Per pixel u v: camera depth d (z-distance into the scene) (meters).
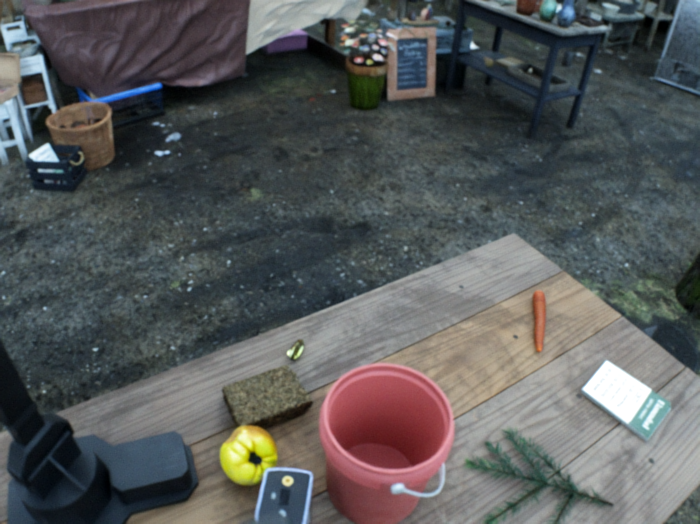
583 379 0.983
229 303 2.173
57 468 0.688
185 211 2.667
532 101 4.032
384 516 0.721
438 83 4.169
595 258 2.508
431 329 1.075
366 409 0.800
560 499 0.792
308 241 2.515
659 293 2.324
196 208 2.691
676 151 3.528
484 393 0.954
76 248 2.404
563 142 3.491
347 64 3.531
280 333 1.050
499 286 1.185
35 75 3.432
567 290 1.183
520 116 3.784
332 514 0.769
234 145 3.230
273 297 2.212
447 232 2.619
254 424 0.853
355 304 1.123
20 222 2.545
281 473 0.690
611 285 2.356
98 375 1.853
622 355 1.033
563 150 3.396
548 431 0.892
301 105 3.734
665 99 4.356
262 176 2.957
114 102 3.306
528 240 2.597
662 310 2.235
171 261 2.362
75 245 2.421
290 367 0.985
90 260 2.342
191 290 2.222
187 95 3.818
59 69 3.019
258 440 0.764
